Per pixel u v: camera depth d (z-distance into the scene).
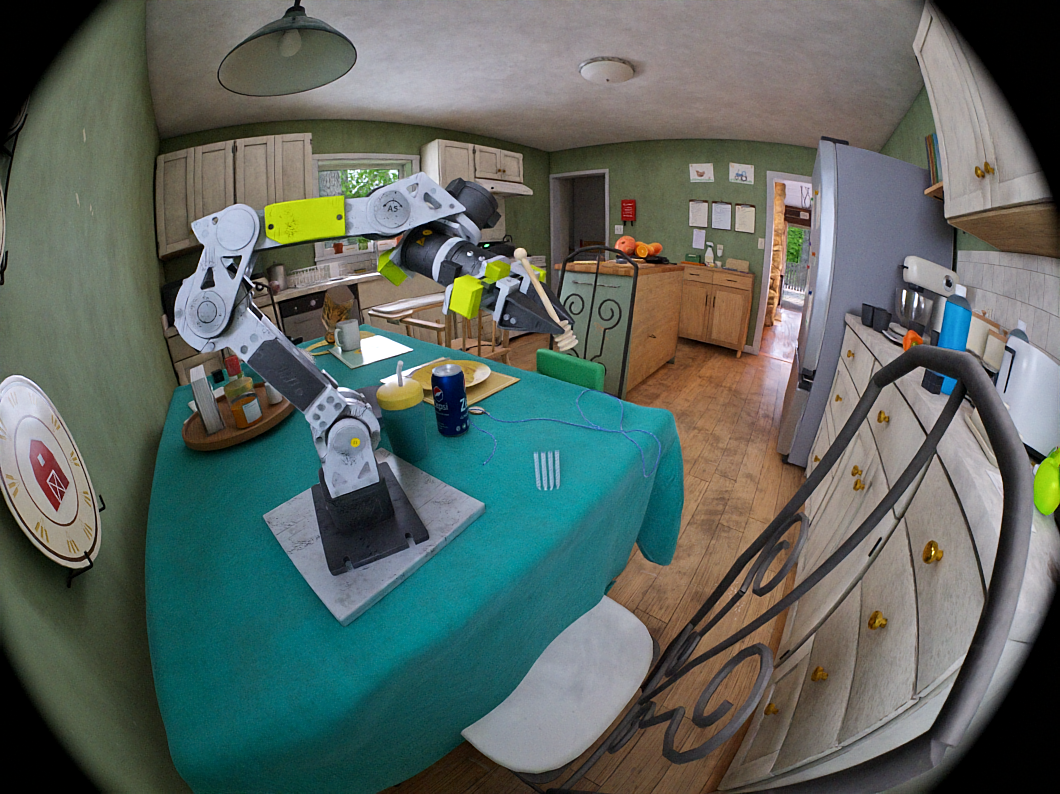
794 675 0.464
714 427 2.045
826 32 0.502
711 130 2.532
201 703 0.151
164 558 0.297
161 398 1.063
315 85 0.588
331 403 0.326
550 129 3.176
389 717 0.256
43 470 0.142
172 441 0.585
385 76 1.631
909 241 0.775
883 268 0.936
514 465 0.551
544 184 4.329
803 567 0.842
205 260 0.205
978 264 0.396
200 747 0.102
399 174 2.991
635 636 0.526
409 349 1.122
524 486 0.503
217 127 1.457
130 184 0.672
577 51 1.468
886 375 0.180
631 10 0.947
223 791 0.082
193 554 0.327
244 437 0.574
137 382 0.764
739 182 2.803
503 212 3.960
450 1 0.916
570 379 1.247
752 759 0.345
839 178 0.934
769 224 2.757
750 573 0.292
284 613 0.286
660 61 1.441
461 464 0.556
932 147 0.394
